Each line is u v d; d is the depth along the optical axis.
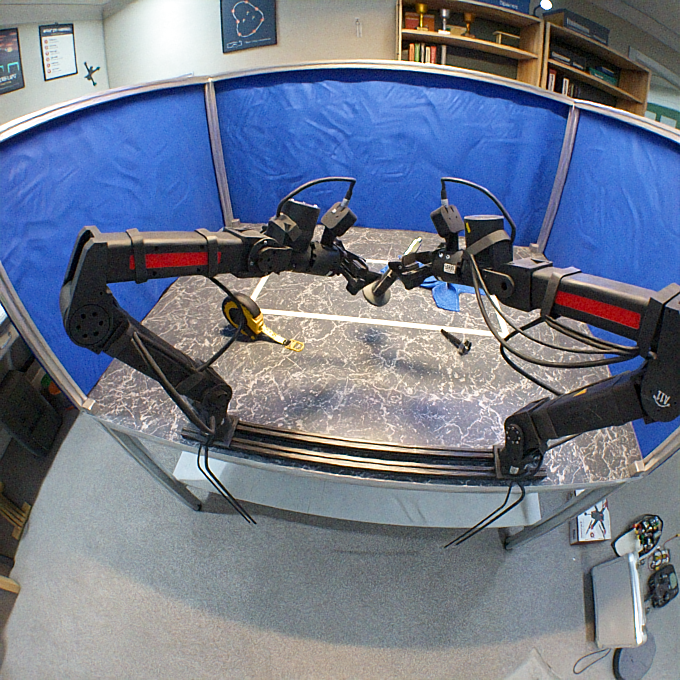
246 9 1.275
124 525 1.042
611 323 0.268
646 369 0.234
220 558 1.001
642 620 0.415
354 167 1.107
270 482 1.027
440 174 1.063
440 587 0.917
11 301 0.390
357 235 1.208
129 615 0.753
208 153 1.071
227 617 0.829
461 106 0.873
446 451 0.553
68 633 0.593
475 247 0.431
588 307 0.294
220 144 1.070
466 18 1.054
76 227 0.561
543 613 0.758
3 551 0.746
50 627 0.576
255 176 1.170
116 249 0.282
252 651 0.738
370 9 1.259
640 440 0.517
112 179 0.637
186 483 1.004
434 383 0.691
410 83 0.854
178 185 0.931
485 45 1.140
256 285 0.970
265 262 0.442
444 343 0.781
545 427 0.394
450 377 0.702
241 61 1.554
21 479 1.076
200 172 1.051
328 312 0.870
